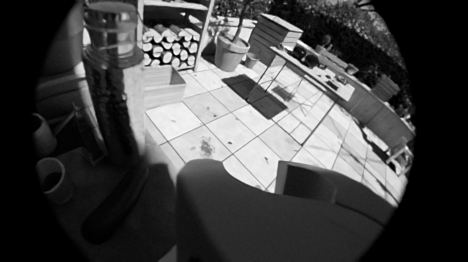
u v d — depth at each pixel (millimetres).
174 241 264
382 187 1871
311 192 88
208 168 85
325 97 3174
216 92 2096
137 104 236
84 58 168
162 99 1579
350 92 1570
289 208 51
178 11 1866
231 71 2585
